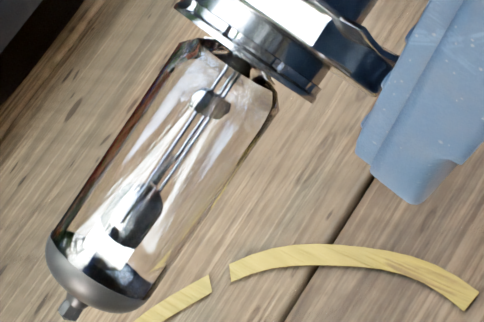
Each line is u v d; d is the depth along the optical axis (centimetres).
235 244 30.2
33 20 39.9
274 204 30.4
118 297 12.7
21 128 39.2
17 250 35.1
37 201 36.1
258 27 11.8
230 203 31.3
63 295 32.7
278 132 32.0
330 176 29.9
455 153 10.4
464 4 8.9
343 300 27.1
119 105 36.9
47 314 32.6
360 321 26.5
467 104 9.7
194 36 37.1
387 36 32.0
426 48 9.7
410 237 27.2
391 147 11.0
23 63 40.3
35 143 38.2
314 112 31.7
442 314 25.4
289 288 28.3
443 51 9.5
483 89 9.4
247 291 29.0
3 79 39.9
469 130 10.0
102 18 40.8
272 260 29.0
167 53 37.3
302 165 30.7
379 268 27.0
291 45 11.9
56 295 32.8
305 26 11.1
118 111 36.8
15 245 35.3
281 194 30.4
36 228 35.3
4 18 35.6
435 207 27.4
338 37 11.3
